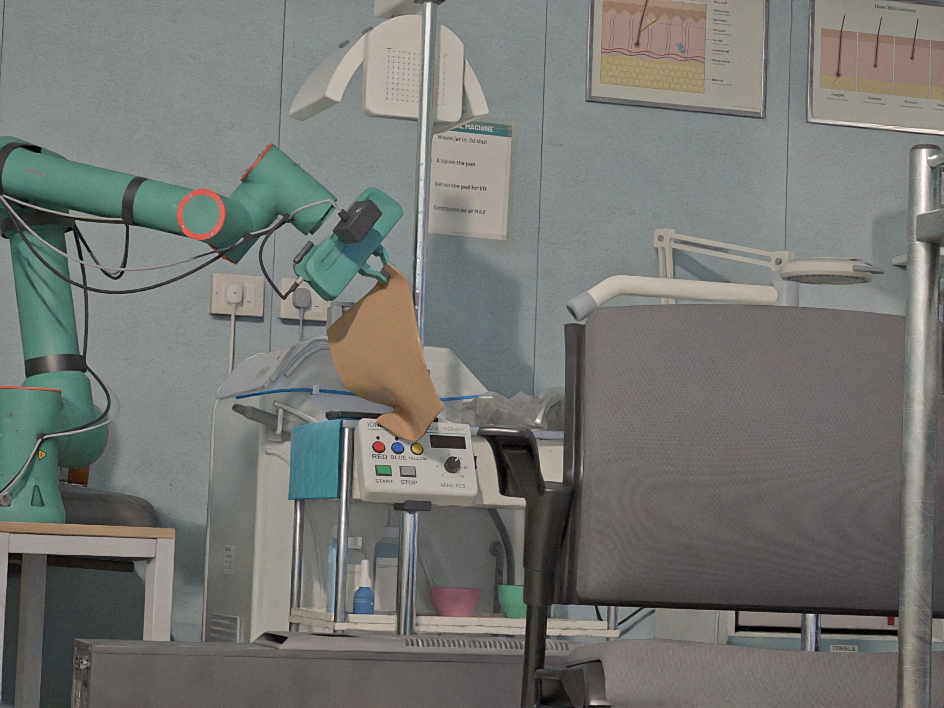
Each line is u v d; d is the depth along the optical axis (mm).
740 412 2556
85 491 4515
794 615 5221
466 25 5458
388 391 3898
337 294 3869
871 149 5746
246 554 4536
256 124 5295
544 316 5468
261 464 4474
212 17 5281
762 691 2138
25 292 3993
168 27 5250
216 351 5234
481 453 4080
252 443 4545
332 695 2768
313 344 4517
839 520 2519
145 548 3723
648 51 5581
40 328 3979
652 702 2131
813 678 2150
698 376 2581
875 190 5741
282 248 5294
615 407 2553
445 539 4560
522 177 5474
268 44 5315
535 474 2487
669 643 2191
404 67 4062
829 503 2520
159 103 5233
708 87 5621
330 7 5364
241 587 4560
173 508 5183
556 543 2531
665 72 5590
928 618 1826
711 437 2539
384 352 3894
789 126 5685
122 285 5182
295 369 4500
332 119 5348
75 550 3654
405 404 3870
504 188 5458
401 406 3905
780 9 5698
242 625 4532
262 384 4504
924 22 5804
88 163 5177
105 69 5202
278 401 4485
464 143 5436
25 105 5145
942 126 5799
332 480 4004
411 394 3840
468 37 5457
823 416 2557
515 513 4606
